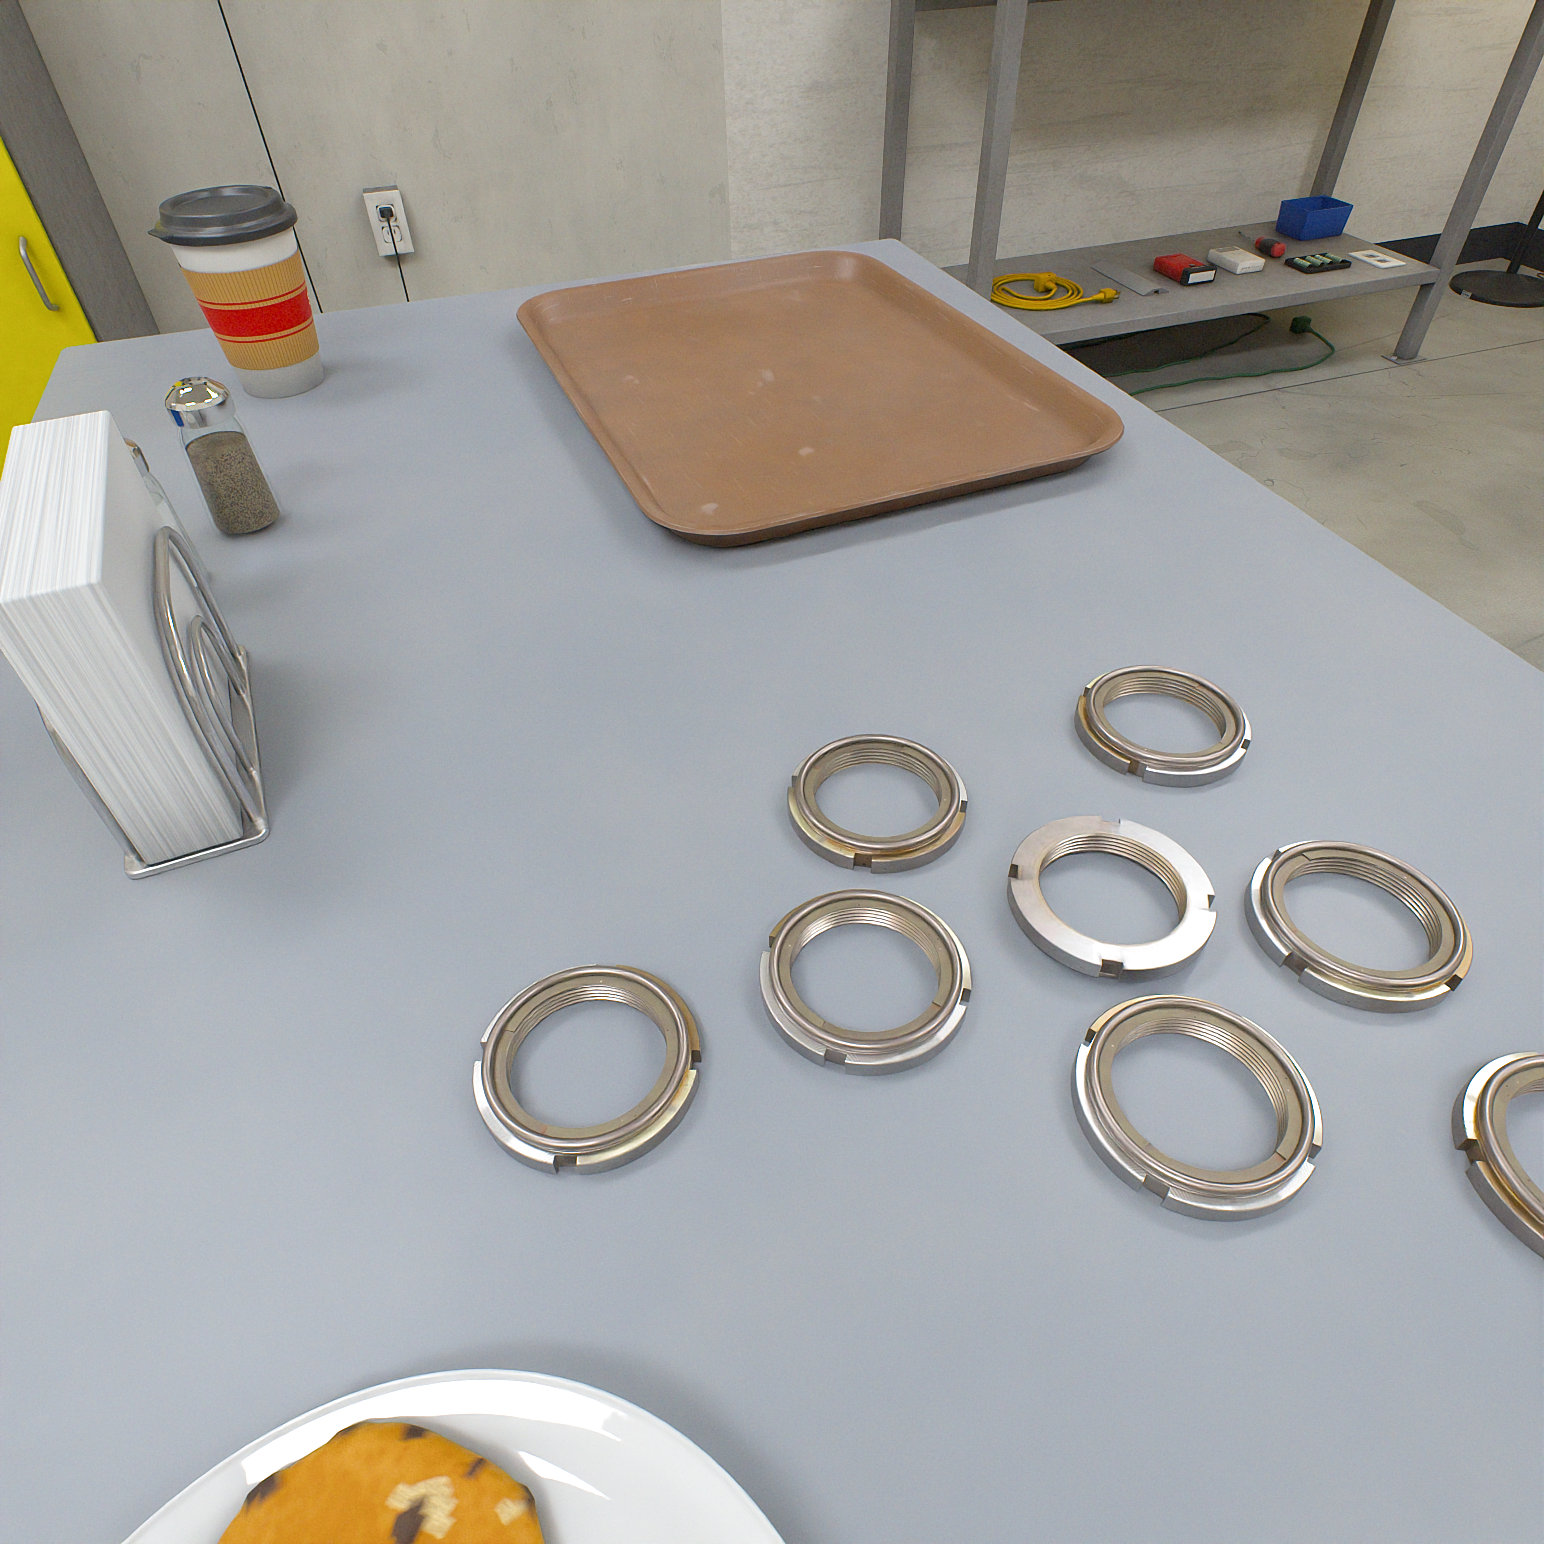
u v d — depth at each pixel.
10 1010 0.360
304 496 0.632
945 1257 0.292
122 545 0.372
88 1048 0.348
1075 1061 0.329
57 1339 0.281
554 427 0.697
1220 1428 0.260
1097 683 0.463
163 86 1.829
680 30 2.034
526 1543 0.231
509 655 0.508
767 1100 0.329
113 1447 0.262
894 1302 0.284
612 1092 0.332
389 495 0.631
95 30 1.752
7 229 1.531
